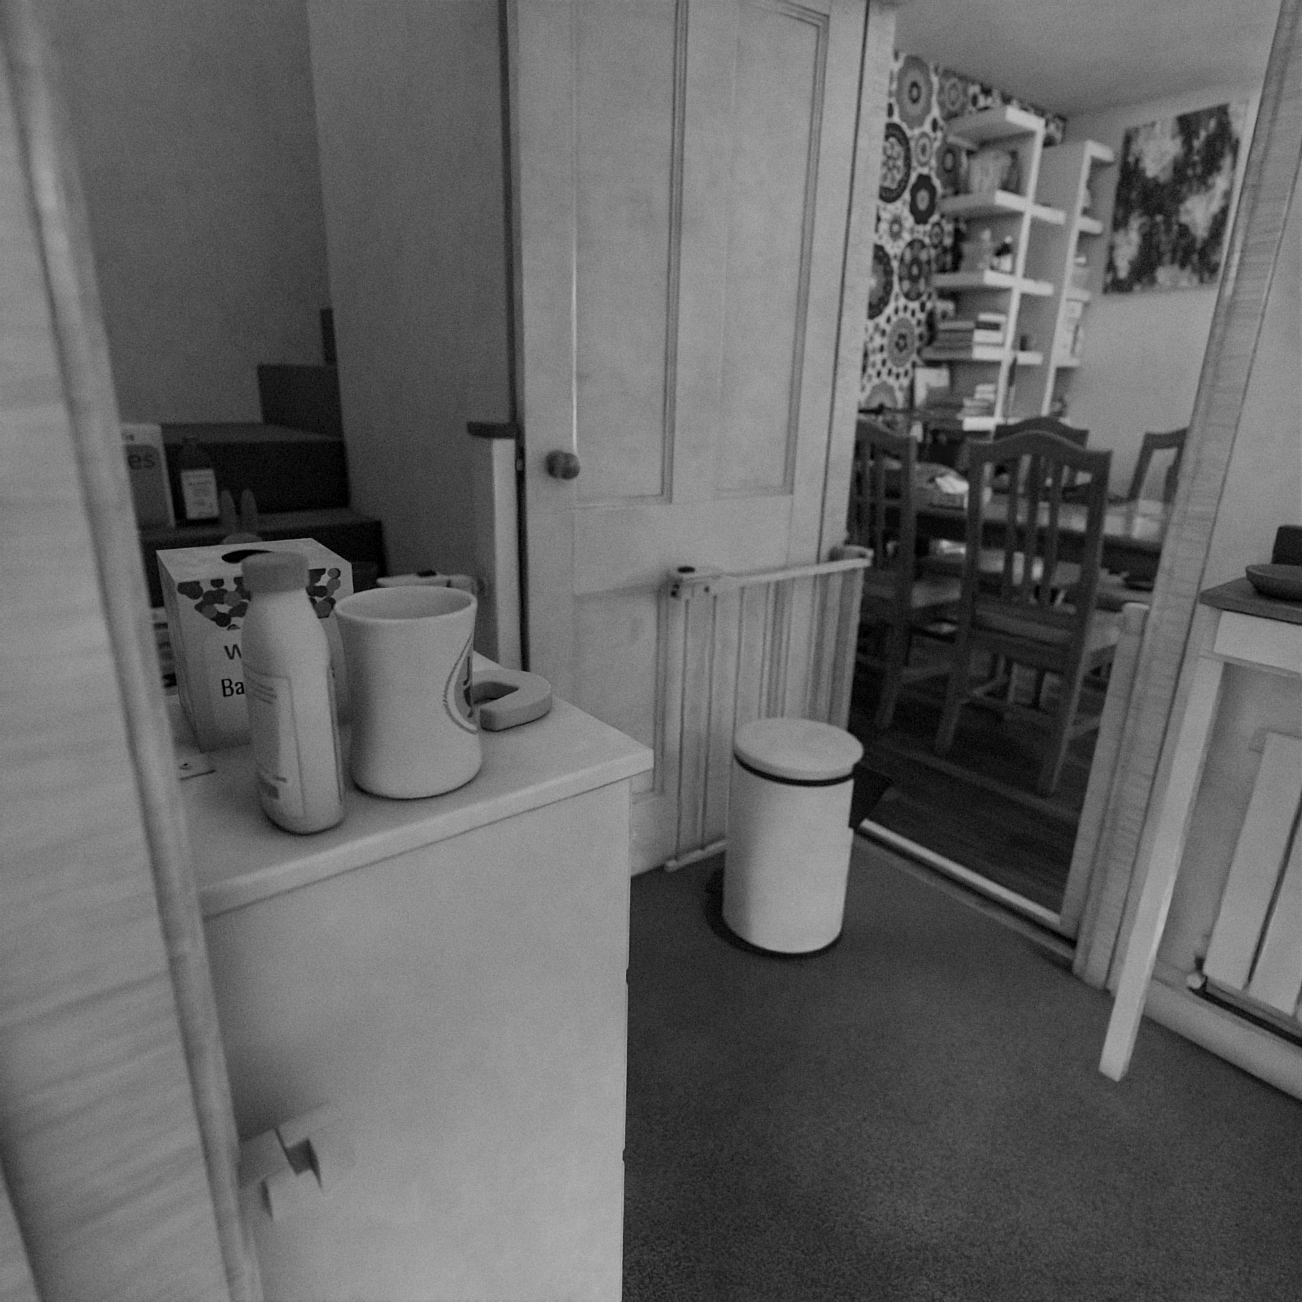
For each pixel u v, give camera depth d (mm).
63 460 291
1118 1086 1427
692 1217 1188
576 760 597
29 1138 342
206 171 2632
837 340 1936
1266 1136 1338
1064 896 1955
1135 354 4108
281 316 2868
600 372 1587
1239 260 1279
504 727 643
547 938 605
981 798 2408
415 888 524
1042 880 2016
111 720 321
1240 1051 1470
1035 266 4112
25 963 324
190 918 371
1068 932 1801
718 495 1820
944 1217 1196
